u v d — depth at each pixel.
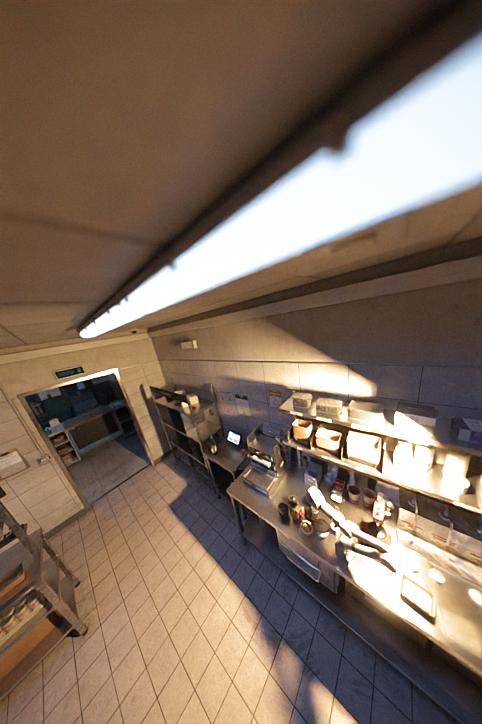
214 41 0.122
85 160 0.187
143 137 0.176
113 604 1.728
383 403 1.247
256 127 0.185
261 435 1.967
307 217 0.219
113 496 3.001
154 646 1.445
